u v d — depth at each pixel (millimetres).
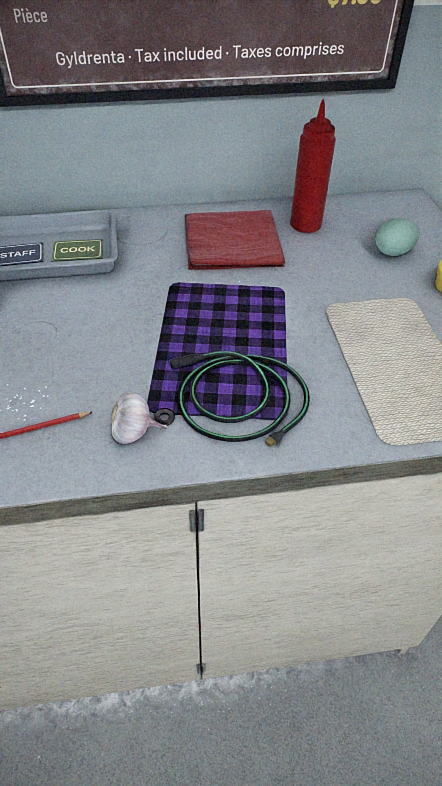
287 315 848
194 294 876
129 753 1248
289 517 789
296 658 1243
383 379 758
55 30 826
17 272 881
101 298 870
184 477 656
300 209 966
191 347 797
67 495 638
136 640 1034
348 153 1035
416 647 1404
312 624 1105
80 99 892
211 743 1263
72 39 837
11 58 844
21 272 882
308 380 760
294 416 718
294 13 854
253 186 1055
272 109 958
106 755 1245
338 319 839
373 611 1102
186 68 888
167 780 1216
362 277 912
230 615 1013
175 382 753
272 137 993
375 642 1242
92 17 821
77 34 834
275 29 866
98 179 1002
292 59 900
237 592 945
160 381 753
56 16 814
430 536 897
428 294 885
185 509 734
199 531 781
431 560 965
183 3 825
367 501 788
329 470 668
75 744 1258
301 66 910
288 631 1114
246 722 1291
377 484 759
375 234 995
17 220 965
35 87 876
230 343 804
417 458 679
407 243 913
